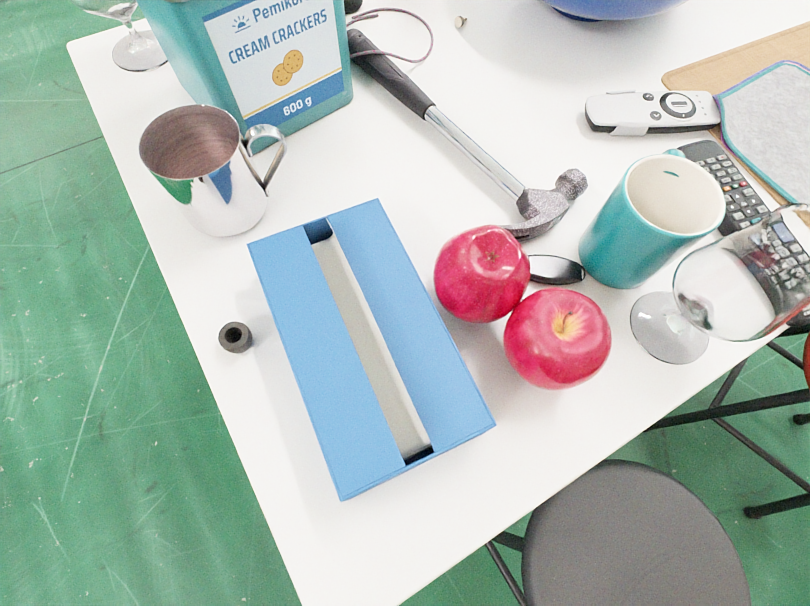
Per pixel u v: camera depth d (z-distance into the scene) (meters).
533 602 0.553
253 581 0.927
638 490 0.604
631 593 0.554
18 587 0.910
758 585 0.954
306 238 0.352
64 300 1.168
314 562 0.305
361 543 0.311
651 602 0.551
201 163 0.409
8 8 1.623
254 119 0.413
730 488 1.032
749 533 0.995
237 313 0.378
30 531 0.951
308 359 0.312
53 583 0.915
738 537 0.991
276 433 0.339
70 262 1.214
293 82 0.410
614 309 0.391
